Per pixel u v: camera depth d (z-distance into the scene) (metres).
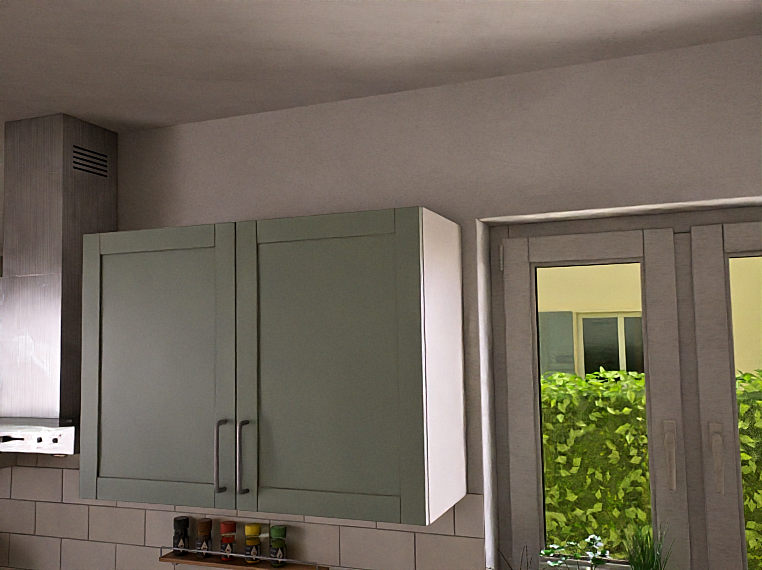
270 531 2.029
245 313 1.754
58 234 2.137
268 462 1.715
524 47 1.725
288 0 1.464
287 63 1.797
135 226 2.333
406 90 2.008
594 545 1.826
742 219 1.817
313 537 2.028
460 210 1.933
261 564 2.039
